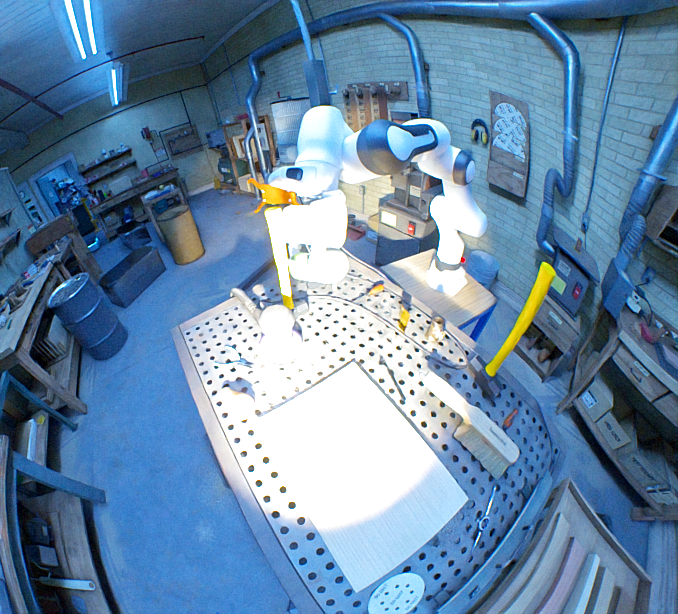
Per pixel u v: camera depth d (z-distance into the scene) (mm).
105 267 3879
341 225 345
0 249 1841
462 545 202
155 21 1603
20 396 1691
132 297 2778
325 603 234
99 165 4448
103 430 1593
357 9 885
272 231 588
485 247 1445
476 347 517
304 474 444
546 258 843
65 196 3877
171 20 1705
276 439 518
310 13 1376
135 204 5328
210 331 933
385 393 536
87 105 3580
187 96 4357
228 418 606
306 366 662
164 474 1281
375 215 2404
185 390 1717
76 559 720
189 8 1492
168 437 1466
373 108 1666
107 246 4740
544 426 248
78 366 2193
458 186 534
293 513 402
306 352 694
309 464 456
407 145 301
